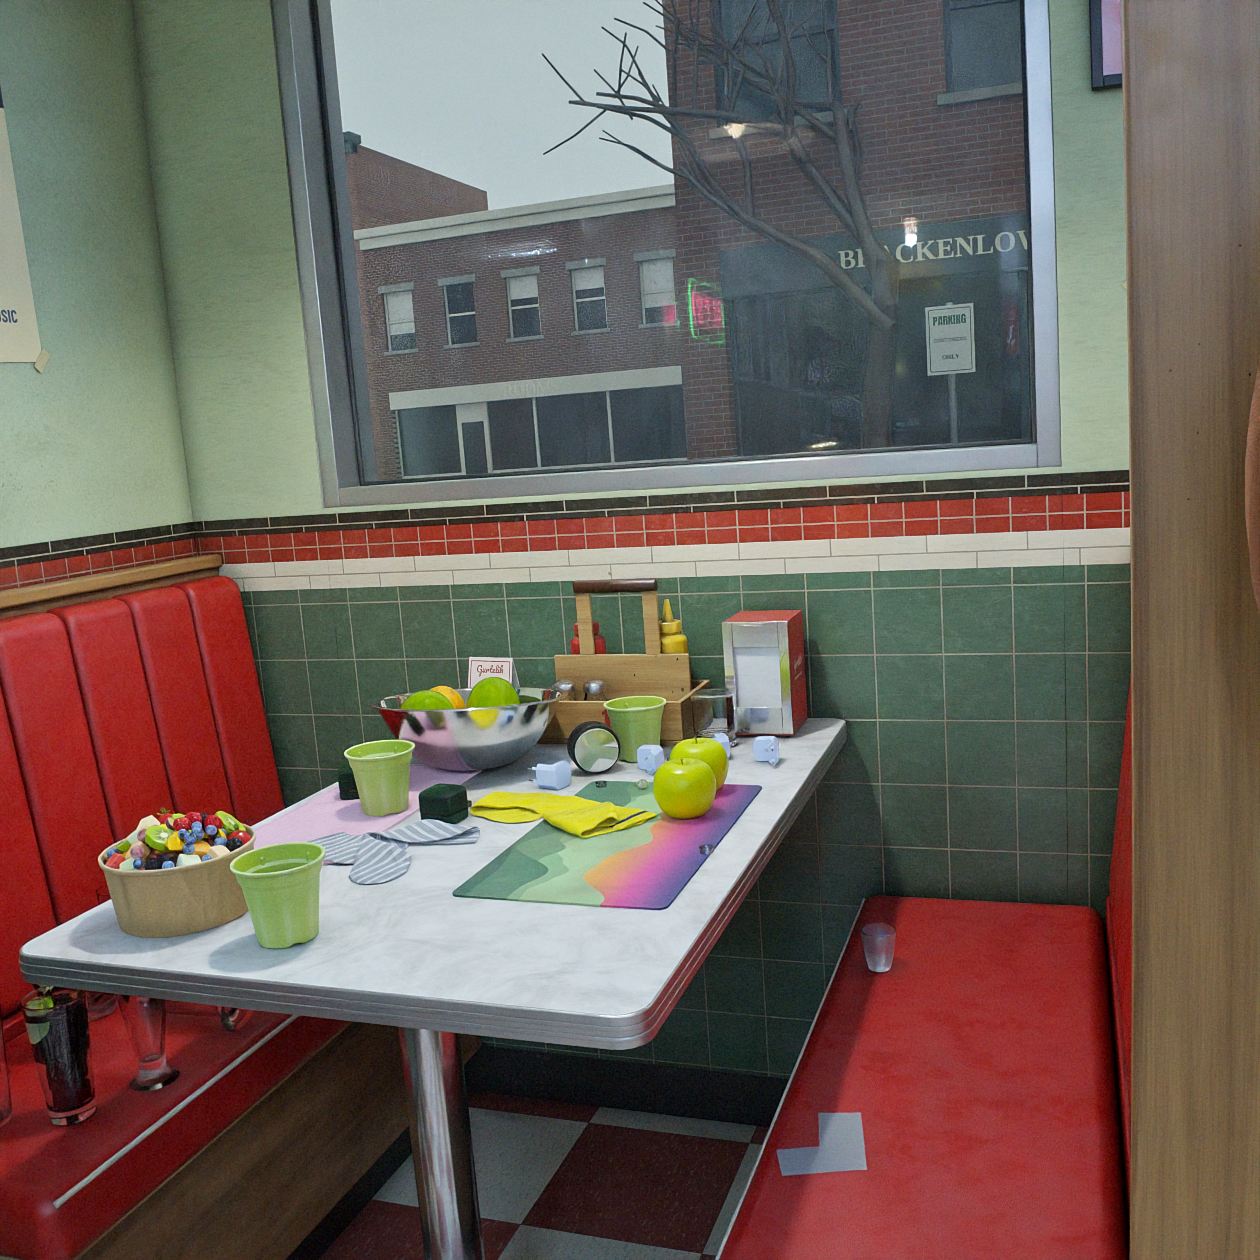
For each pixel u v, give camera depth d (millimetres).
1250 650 787
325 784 2362
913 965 1734
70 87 2070
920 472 1899
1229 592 785
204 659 2214
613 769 1785
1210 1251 863
